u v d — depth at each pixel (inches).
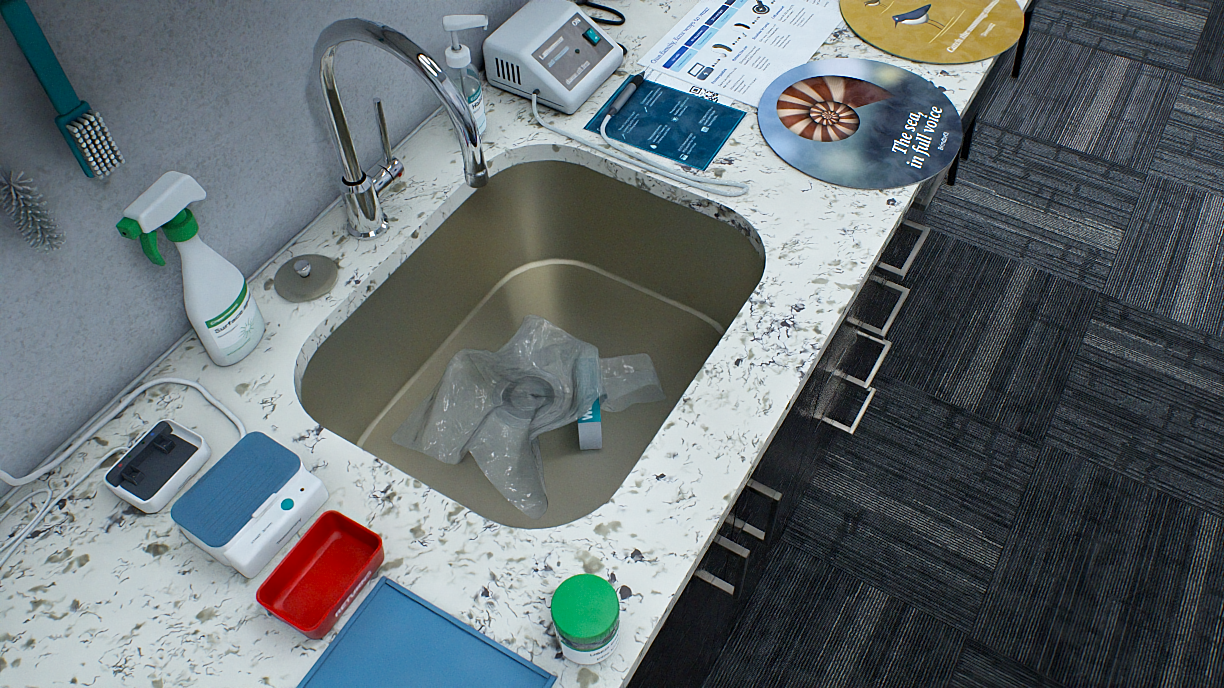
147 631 35.87
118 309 40.72
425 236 49.84
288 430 41.35
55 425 40.30
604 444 50.85
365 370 49.70
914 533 77.13
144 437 39.97
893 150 51.78
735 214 49.41
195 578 37.16
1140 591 73.80
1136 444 81.98
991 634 71.89
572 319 56.23
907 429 83.28
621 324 55.93
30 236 34.07
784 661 70.87
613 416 51.94
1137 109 109.62
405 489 39.45
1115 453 81.46
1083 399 84.94
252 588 36.87
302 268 45.85
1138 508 78.20
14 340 36.97
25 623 36.14
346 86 47.41
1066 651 71.00
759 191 50.16
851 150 51.81
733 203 49.63
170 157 39.89
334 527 38.00
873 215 48.92
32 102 33.78
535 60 52.95
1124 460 81.02
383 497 39.24
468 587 36.75
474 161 39.80
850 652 71.21
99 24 34.79
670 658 49.18
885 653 71.12
